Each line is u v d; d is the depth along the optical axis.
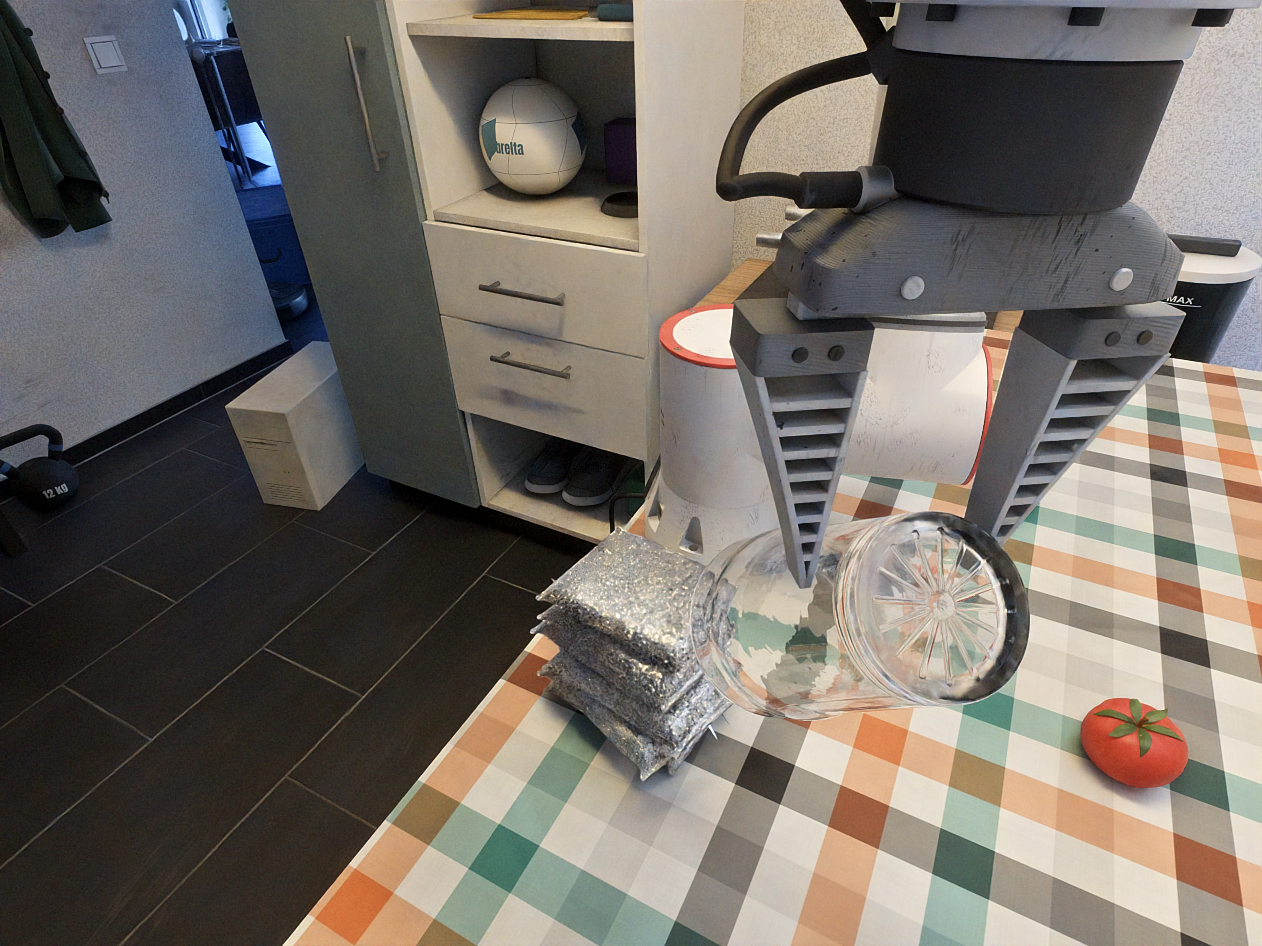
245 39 1.446
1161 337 0.211
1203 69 1.156
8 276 2.044
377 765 1.429
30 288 2.095
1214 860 0.463
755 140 1.522
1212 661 0.585
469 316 1.555
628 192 1.480
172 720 1.529
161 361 2.465
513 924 0.442
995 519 0.248
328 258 1.666
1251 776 0.507
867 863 0.465
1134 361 0.223
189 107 2.349
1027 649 0.599
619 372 1.444
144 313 2.380
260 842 1.315
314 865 1.278
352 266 1.643
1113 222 0.181
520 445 1.980
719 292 1.499
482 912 0.448
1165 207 1.266
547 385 1.554
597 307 1.386
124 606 1.801
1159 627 0.615
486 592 1.801
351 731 1.493
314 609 1.772
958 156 0.167
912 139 0.174
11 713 1.558
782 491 0.223
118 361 2.347
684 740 0.487
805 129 1.466
